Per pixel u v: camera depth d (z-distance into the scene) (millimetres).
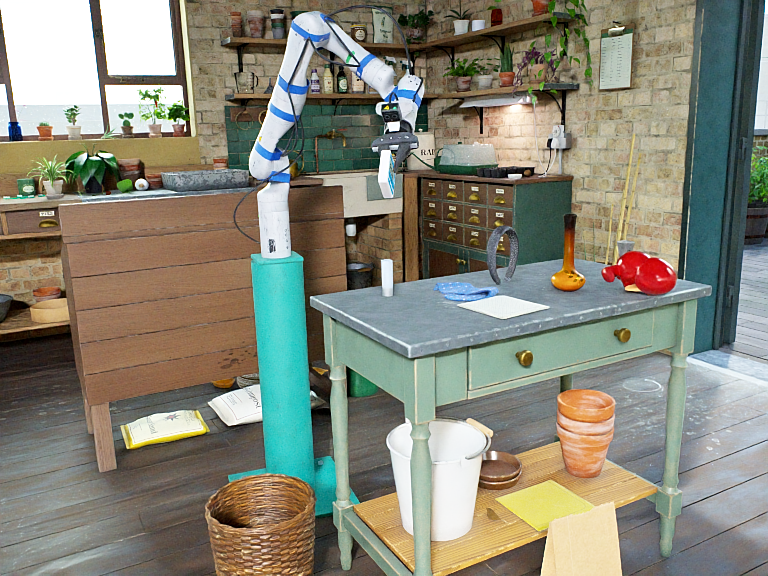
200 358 2561
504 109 4459
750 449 2515
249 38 4306
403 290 1772
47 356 3848
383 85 1777
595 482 1923
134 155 4297
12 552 2017
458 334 1378
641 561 1889
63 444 2725
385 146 1613
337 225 2733
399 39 5044
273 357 2113
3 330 3633
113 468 2501
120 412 3028
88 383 2383
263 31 4551
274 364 2118
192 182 3957
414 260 4801
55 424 2919
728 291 3606
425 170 4946
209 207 2489
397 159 1571
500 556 1930
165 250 2426
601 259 3885
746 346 3657
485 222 4083
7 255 4067
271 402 2152
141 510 2224
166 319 2473
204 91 4440
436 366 1403
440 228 4526
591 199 3888
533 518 1744
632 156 3592
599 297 1641
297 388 2152
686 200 3331
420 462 1413
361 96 4747
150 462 2552
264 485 1816
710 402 2946
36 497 2324
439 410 2947
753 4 3328
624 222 3701
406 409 1410
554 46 3991
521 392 3121
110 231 2341
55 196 3704
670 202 3425
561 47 3675
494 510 1797
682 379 1782
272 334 2096
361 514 1798
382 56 5001
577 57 3844
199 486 2366
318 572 1883
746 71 3405
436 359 1400
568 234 1678
